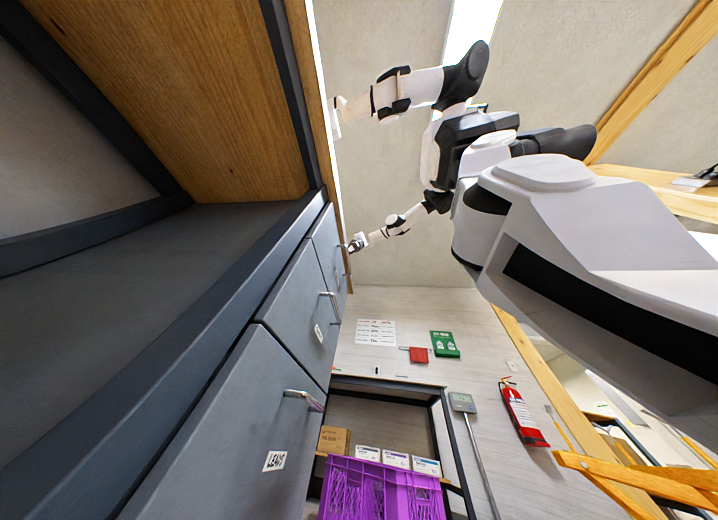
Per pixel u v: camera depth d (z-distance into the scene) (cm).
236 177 56.6
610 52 129.2
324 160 49.9
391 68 61.3
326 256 50.0
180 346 16.5
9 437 17.3
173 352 16.1
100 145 51.0
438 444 162.3
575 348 20.0
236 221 49.4
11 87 42.6
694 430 15.4
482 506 139.7
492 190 25.8
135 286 31.2
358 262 282.8
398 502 79.0
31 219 42.7
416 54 133.3
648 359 18.7
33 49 41.1
